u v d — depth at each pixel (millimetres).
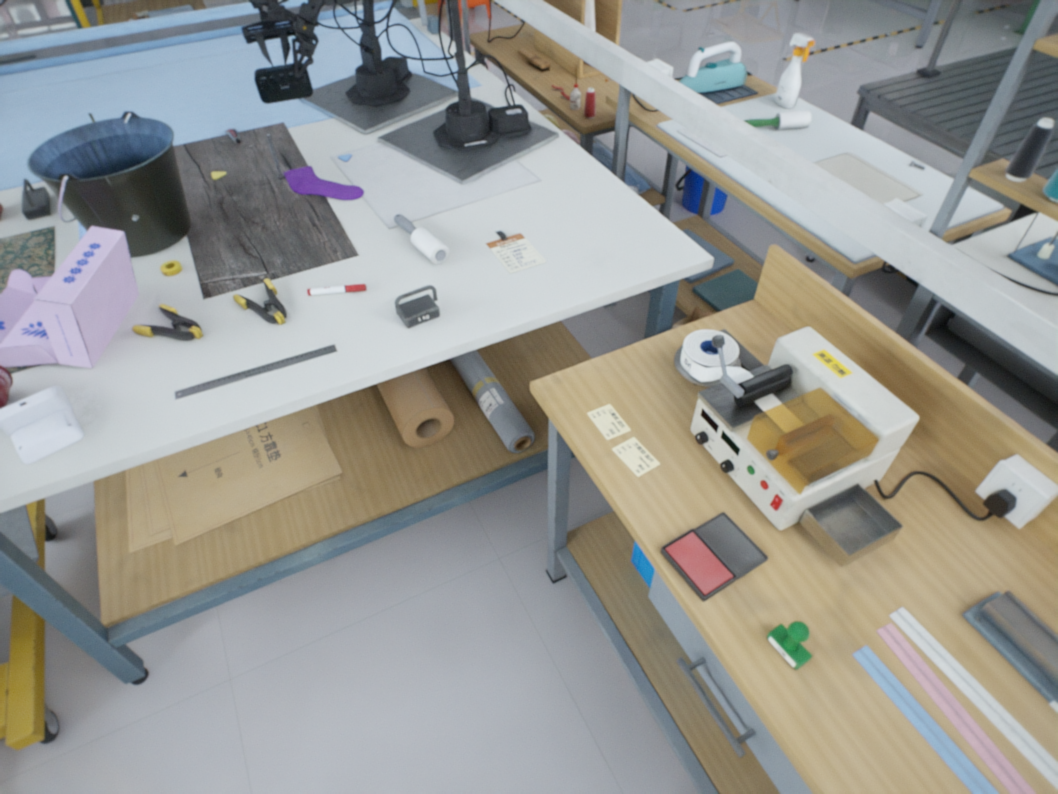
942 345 1591
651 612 1708
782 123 2132
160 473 1943
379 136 2073
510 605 1919
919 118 2310
